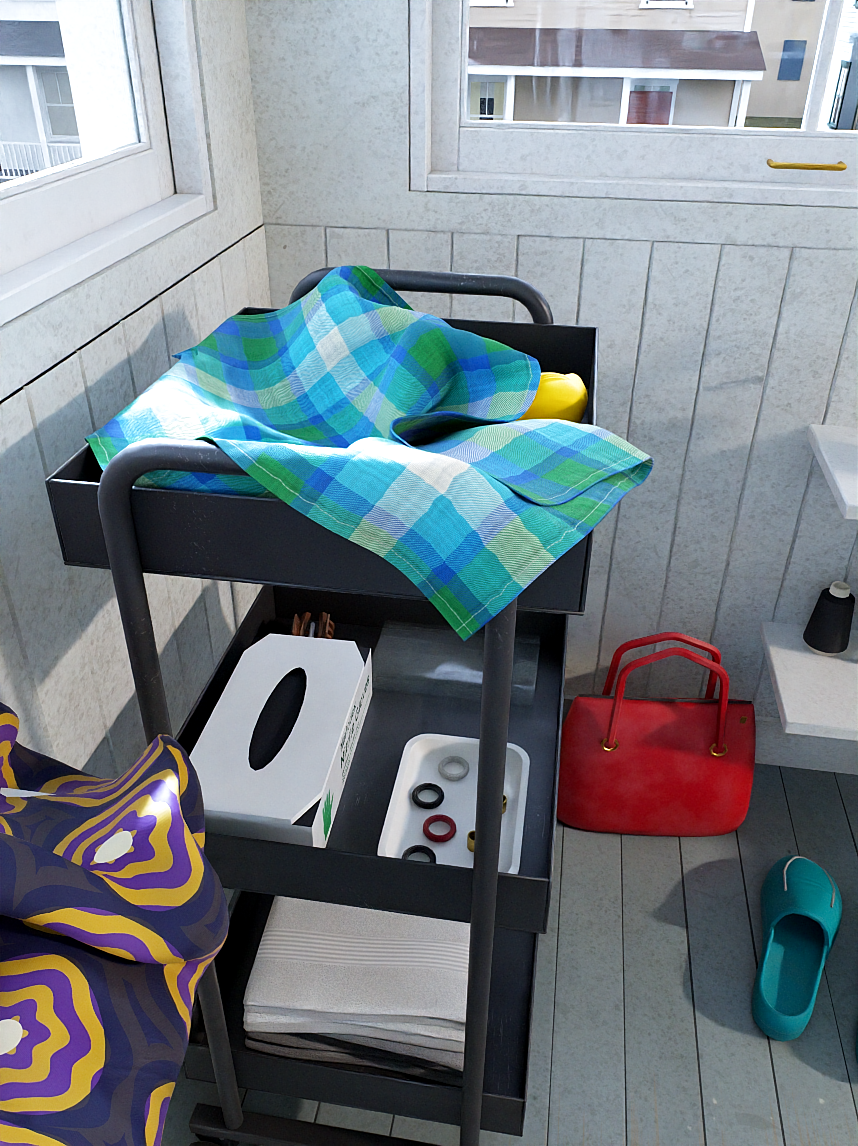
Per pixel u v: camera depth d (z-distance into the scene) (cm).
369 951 94.9
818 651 130.4
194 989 50.3
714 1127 102.0
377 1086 88.2
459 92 111.1
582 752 131.0
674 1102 104.2
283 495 51.4
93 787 57.8
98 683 85.4
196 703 86.3
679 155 110.7
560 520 52.5
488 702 58.9
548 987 116.1
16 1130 36.9
